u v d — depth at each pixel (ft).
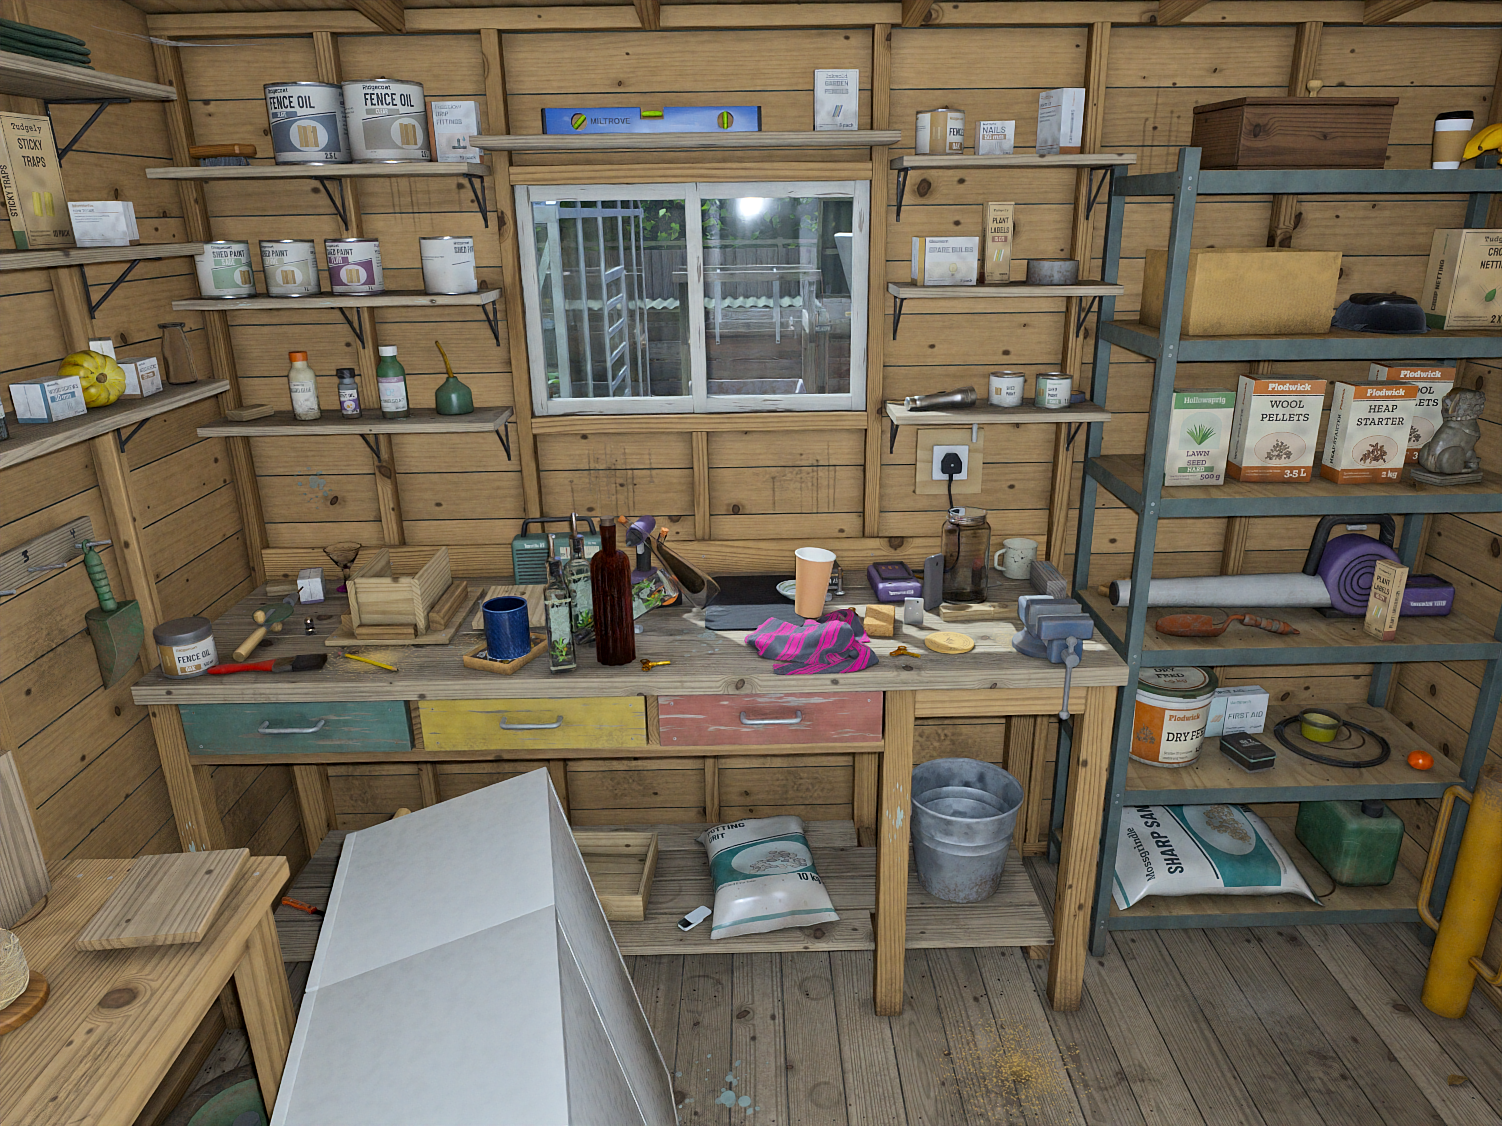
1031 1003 7.620
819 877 7.779
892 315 7.838
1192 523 8.450
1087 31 7.196
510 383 7.959
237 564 8.072
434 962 4.429
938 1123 6.626
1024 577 8.012
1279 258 6.563
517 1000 4.087
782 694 6.535
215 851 4.679
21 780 5.422
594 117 6.790
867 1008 7.598
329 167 6.660
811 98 7.312
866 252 7.632
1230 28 7.204
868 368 7.829
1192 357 6.507
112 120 6.538
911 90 7.306
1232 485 7.123
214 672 6.520
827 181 7.461
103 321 6.423
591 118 6.791
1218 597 7.608
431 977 4.344
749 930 7.528
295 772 8.671
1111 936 8.332
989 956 8.109
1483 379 7.704
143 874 4.518
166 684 6.418
